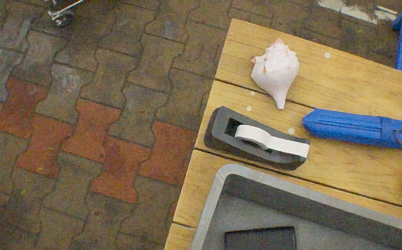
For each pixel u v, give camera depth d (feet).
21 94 5.173
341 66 2.611
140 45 5.407
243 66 2.576
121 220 4.873
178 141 5.132
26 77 5.232
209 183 2.396
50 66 5.287
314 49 2.629
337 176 2.441
